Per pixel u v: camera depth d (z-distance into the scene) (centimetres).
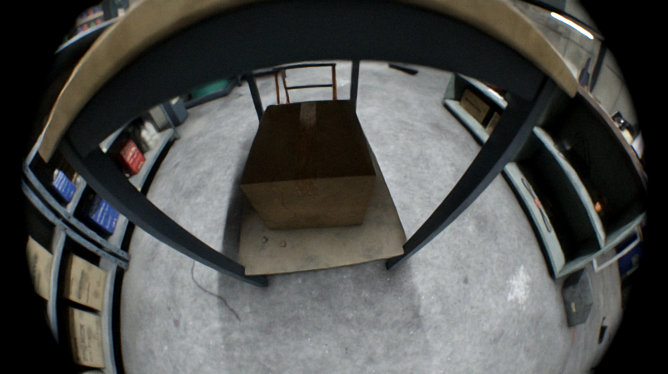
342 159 40.3
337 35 7.1
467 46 7.2
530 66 7.0
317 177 37.3
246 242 53.6
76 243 33.4
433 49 7.8
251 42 6.6
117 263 51.5
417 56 8.3
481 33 6.2
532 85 8.6
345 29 6.9
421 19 6.2
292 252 52.2
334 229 56.6
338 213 50.0
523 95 9.7
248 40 6.5
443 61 8.4
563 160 48.7
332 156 40.8
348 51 8.0
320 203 45.0
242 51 6.9
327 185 39.2
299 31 6.7
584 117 34.0
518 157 93.2
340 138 44.6
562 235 59.9
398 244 53.4
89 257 43.4
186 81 7.1
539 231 66.8
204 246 31.2
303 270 49.2
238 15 5.2
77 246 33.6
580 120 38.8
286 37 6.8
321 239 54.7
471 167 22.9
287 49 7.4
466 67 8.6
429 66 8.8
